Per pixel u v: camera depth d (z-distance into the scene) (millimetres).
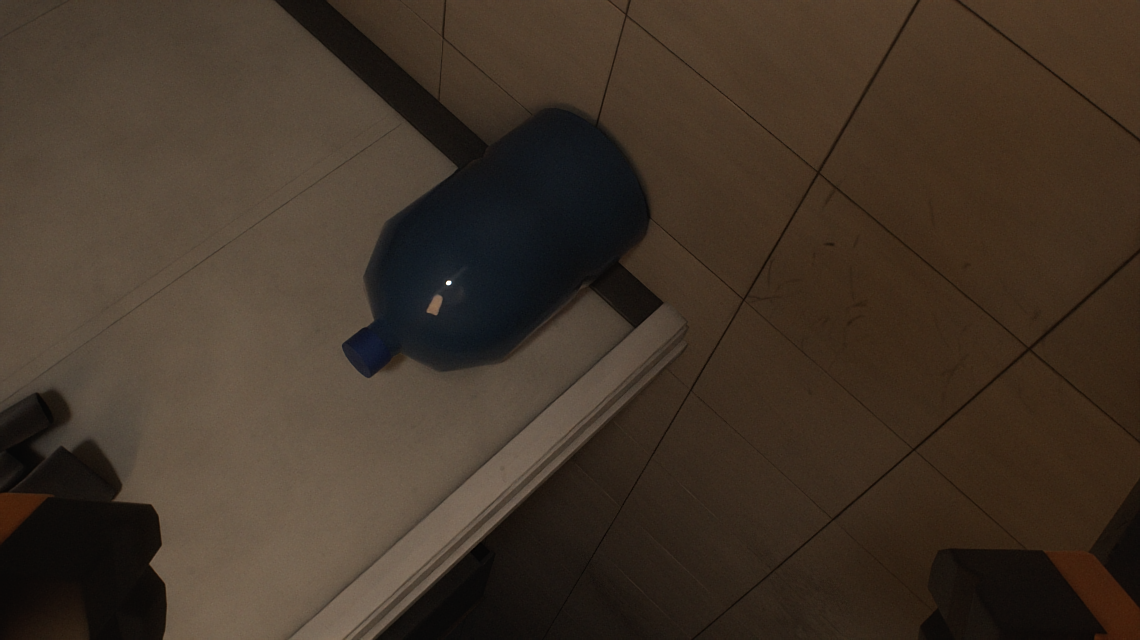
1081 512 1407
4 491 1497
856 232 1389
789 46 1274
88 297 1685
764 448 1895
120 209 1765
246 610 1505
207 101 1889
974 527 1597
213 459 1597
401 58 1959
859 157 1304
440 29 1803
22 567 91
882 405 1576
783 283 1565
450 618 3833
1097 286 1167
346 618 1506
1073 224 1139
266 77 1932
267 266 1758
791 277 1543
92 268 1709
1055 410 1328
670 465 2206
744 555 2220
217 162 1835
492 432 1684
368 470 1626
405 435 1661
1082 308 1199
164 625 110
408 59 1943
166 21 1957
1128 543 649
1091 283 1170
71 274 1699
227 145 1853
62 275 1695
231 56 1942
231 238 1770
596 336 1790
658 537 2487
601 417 1770
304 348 1702
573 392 1719
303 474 1608
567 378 1747
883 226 1350
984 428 1445
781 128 1370
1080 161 1086
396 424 1667
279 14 2003
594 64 1564
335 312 1739
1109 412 1265
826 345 1583
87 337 1653
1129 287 1136
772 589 2225
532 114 1764
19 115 1819
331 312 1737
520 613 3828
